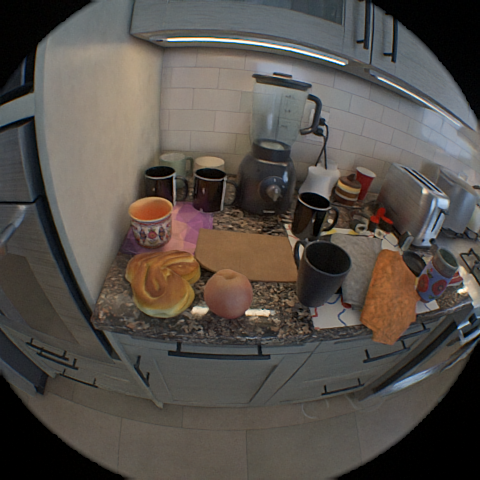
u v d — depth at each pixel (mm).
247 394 765
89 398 859
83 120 286
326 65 614
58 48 159
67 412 737
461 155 764
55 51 157
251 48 564
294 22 322
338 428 840
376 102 690
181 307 377
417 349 652
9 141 181
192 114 743
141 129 575
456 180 642
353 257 458
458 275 473
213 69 651
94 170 358
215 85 685
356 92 677
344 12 291
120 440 711
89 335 424
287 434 844
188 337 368
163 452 711
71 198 295
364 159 834
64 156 258
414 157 809
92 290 375
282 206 649
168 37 375
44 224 282
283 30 336
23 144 194
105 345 500
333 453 710
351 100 698
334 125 761
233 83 682
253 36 377
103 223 420
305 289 398
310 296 398
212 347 489
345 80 654
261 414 946
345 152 821
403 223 633
